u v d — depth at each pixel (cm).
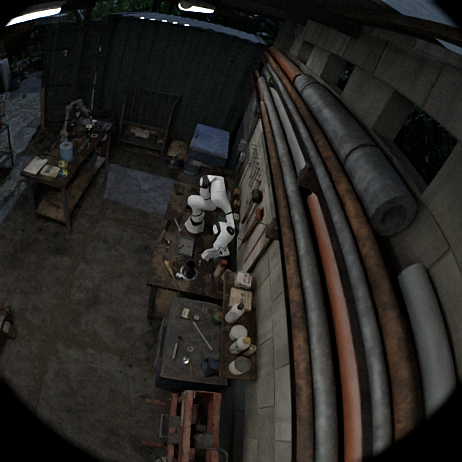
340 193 69.5
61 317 218.5
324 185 71.3
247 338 120.2
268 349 123.4
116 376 198.6
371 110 91.0
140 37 380.6
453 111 48.6
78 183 332.9
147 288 286.5
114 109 477.4
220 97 468.5
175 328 173.5
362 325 41.2
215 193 192.3
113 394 182.5
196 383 152.8
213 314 191.8
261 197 197.3
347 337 60.4
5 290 202.6
